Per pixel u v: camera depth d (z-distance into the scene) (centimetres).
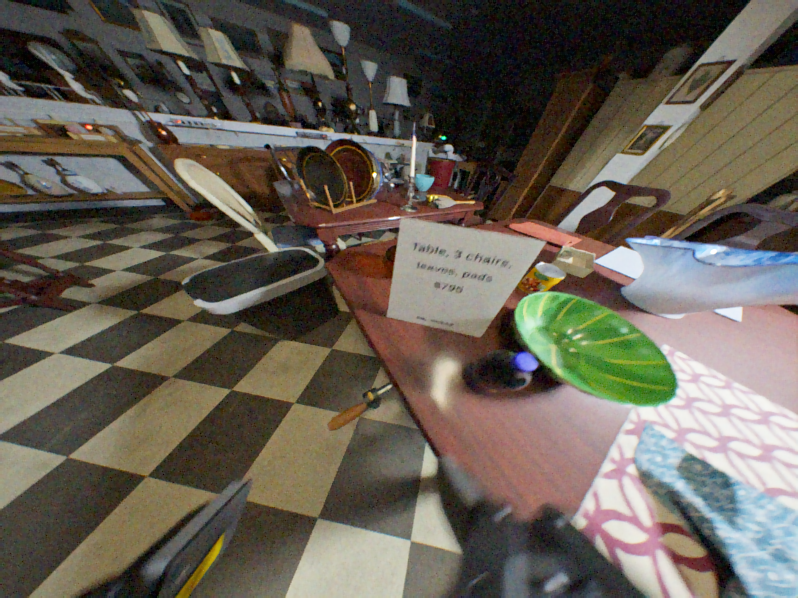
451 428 26.3
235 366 88.8
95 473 59.5
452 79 649.6
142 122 177.9
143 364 85.6
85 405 72.3
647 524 21.0
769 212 82.3
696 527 21.1
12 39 305.6
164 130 168.3
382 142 278.5
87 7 314.5
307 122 523.8
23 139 138.8
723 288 38.1
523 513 20.8
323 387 85.4
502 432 26.5
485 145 371.7
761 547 20.3
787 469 26.3
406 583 50.0
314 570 50.2
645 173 167.1
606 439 27.1
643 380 29.1
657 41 335.3
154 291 119.7
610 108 166.8
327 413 77.8
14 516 52.1
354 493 61.5
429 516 59.2
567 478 23.4
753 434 29.5
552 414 29.0
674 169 154.4
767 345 45.8
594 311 39.1
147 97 400.8
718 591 18.1
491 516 5.7
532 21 323.7
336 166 75.4
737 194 137.7
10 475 57.6
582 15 295.9
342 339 105.7
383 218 89.9
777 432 30.1
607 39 347.0
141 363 85.9
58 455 61.7
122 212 199.9
